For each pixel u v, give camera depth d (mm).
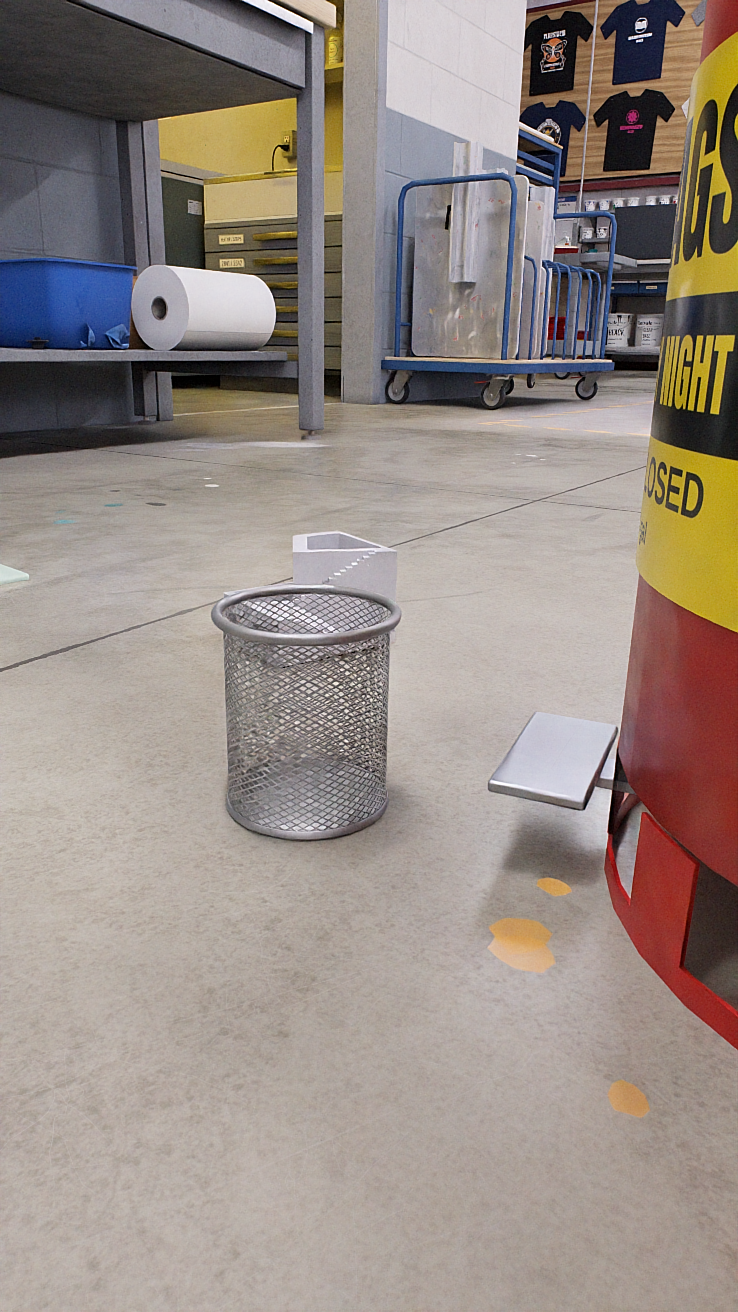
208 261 4092
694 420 291
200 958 340
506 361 3177
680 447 302
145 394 2427
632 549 1051
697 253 288
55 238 2190
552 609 804
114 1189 247
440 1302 220
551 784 395
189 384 4724
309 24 1851
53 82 1892
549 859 411
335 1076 287
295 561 661
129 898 376
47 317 1691
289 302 3910
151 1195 246
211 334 1928
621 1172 256
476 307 3299
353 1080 286
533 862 409
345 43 3122
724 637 285
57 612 765
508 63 3825
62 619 746
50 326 1696
